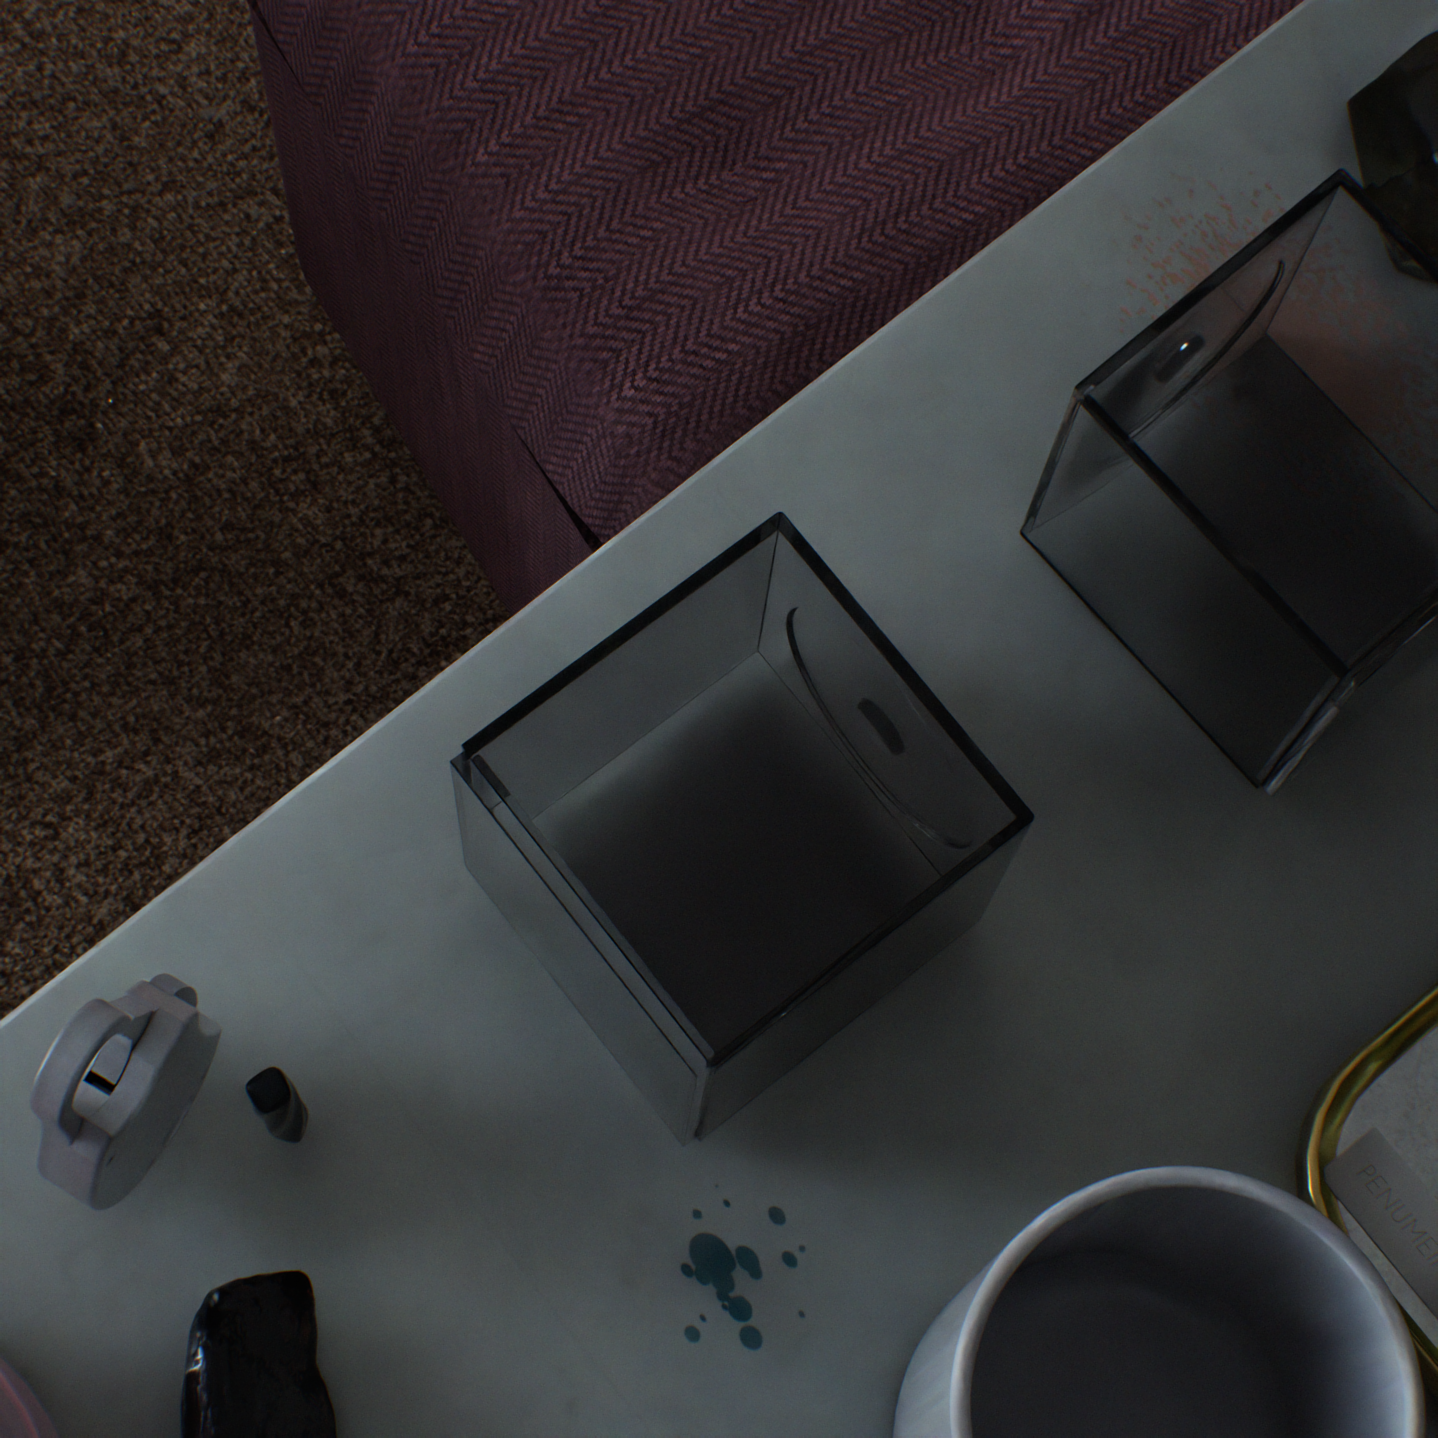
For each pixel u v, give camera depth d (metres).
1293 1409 0.569
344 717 1.416
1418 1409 0.490
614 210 1.001
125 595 1.429
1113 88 1.021
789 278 0.995
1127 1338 0.584
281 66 1.115
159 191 1.494
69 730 1.408
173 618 1.427
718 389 0.993
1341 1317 0.519
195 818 1.398
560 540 1.092
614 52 1.015
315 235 1.243
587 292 0.999
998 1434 0.577
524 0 1.022
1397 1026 0.596
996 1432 0.578
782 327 0.994
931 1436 0.514
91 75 1.512
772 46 1.018
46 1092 0.534
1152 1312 0.586
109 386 1.461
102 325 1.471
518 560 1.197
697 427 0.996
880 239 1.001
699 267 0.996
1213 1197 0.508
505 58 1.017
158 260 1.483
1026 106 1.021
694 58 1.015
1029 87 1.024
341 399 1.464
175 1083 0.574
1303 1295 0.533
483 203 1.015
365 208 1.107
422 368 1.172
